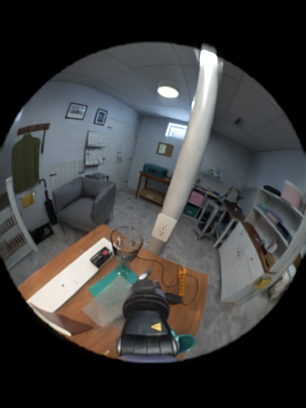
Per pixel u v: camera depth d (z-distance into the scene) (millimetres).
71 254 277
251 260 616
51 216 1039
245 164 1692
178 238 1766
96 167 1853
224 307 544
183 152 305
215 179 2207
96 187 1331
